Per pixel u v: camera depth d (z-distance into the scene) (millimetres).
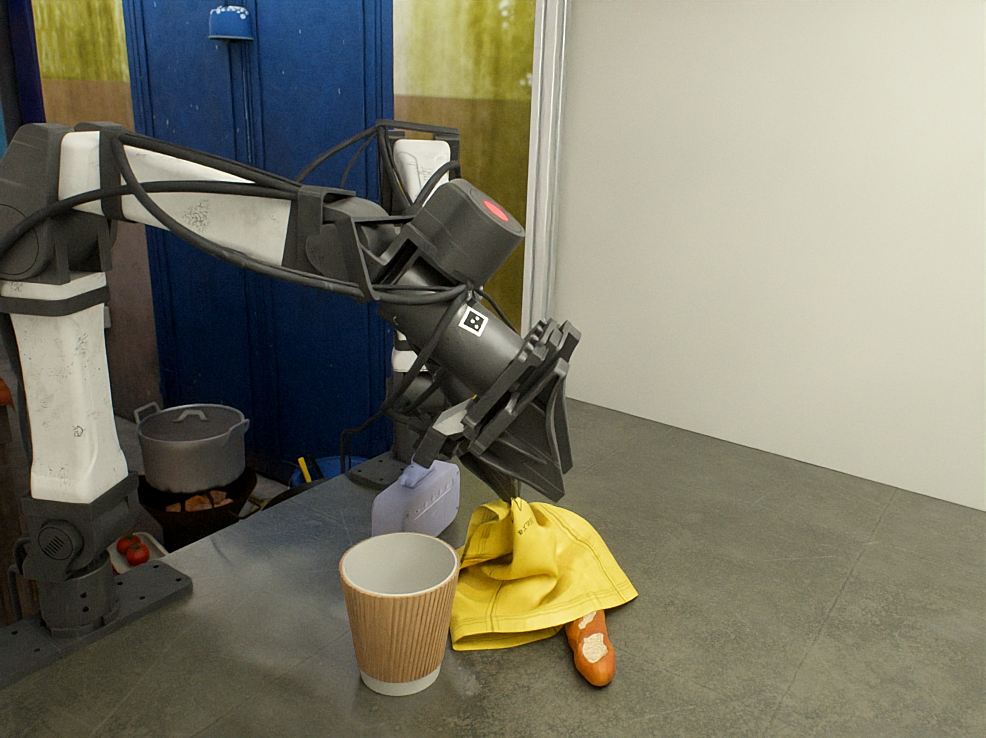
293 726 652
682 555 927
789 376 1173
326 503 1009
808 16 1046
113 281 3215
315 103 2378
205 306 2914
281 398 2801
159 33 2689
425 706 680
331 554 898
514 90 2005
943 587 887
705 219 1190
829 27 1034
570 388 1402
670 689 713
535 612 758
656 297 1266
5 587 1931
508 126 2040
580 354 1374
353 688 697
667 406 1301
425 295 574
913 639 796
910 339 1067
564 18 1228
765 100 1101
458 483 971
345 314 2524
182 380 3109
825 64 1047
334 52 2291
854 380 1121
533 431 607
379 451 2573
